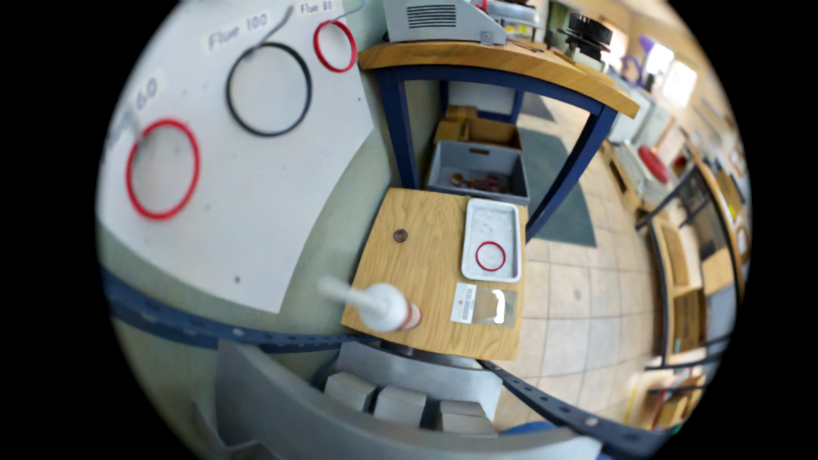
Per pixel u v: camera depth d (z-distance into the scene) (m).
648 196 0.779
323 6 0.112
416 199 0.505
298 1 0.077
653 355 0.357
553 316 0.718
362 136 0.327
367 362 0.331
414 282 0.393
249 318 0.154
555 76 0.211
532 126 1.514
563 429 0.058
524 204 0.660
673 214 0.839
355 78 0.251
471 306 0.354
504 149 0.787
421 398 0.257
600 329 0.615
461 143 0.822
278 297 0.182
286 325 0.223
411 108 0.651
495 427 0.469
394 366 0.326
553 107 1.789
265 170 0.149
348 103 0.257
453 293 0.374
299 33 0.112
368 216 0.486
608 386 0.411
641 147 0.787
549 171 1.187
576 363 0.560
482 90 0.997
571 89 0.229
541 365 0.604
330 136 0.241
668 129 1.027
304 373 0.247
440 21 0.207
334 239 0.350
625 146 0.940
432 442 0.067
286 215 0.191
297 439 0.052
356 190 0.405
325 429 0.063
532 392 0.157
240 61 0.065
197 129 0.060
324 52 0.164
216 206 0.098
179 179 0.055
